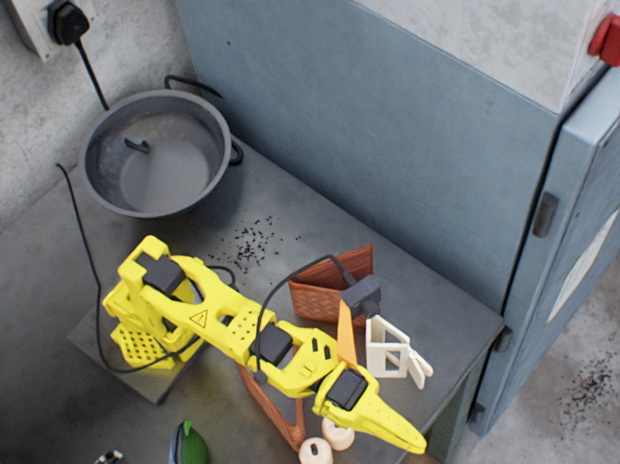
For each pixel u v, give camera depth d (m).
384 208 1.185
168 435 1.010
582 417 1.817
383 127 1.024
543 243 0.970
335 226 1.140
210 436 1.006
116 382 1.047
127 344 1.042
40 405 1.037
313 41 0.989
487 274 1.119
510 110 0.833
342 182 1.216
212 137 1.191
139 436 1.011
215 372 1.046
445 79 0.868
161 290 0.821
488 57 0.797
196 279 0.825
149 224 1.158
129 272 0.821
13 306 1.107
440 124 0.935
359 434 0.997
